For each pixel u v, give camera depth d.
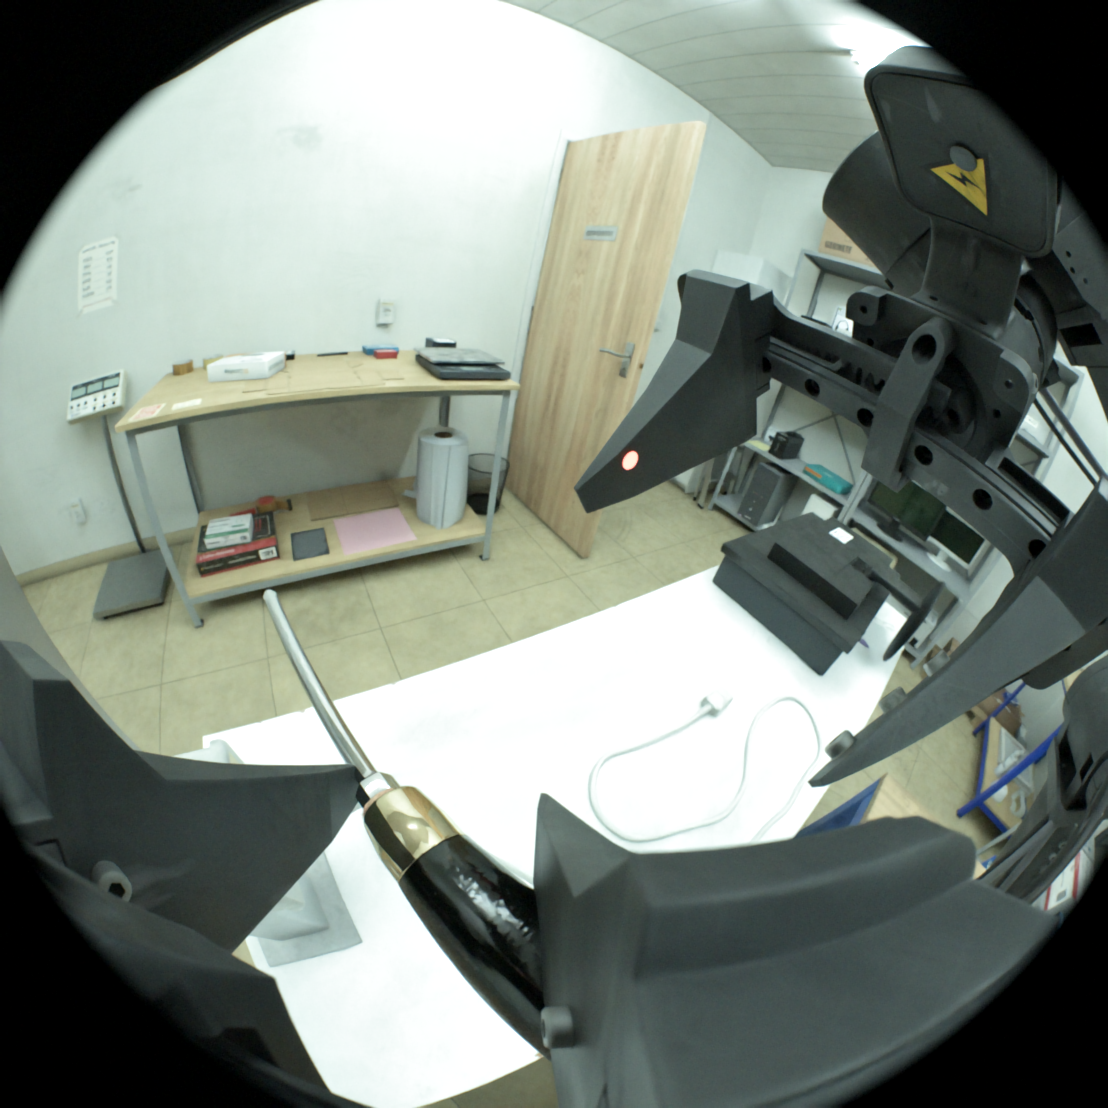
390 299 1.499
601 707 0.457
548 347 1.920
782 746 0.444
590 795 0.360
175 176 0.605
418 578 1.711
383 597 1.571
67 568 1.037
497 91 1.072
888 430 0.081
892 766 1.279
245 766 0.056
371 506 1.789
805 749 0.443
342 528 1.621
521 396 2.202
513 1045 0.155
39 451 0.732
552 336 1.876
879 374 0.084
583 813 0.346
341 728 0.092
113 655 0.908
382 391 1.157
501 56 0.932
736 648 0.584
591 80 1.180
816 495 2.286
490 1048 0.150
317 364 1.288
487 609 1.654
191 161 0.608
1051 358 0.069
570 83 1.160
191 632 1.142
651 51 1.019
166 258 0.808
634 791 0.374
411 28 0.653
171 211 0.697
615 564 2.109
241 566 1.278
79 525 1.034
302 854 0.058
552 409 2.009
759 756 0.429
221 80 0.409
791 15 0.427
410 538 1.666
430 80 0.907
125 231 0.597
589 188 1.418
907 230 0.083
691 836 0.338
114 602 1.011
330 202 1.100
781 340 0.120
